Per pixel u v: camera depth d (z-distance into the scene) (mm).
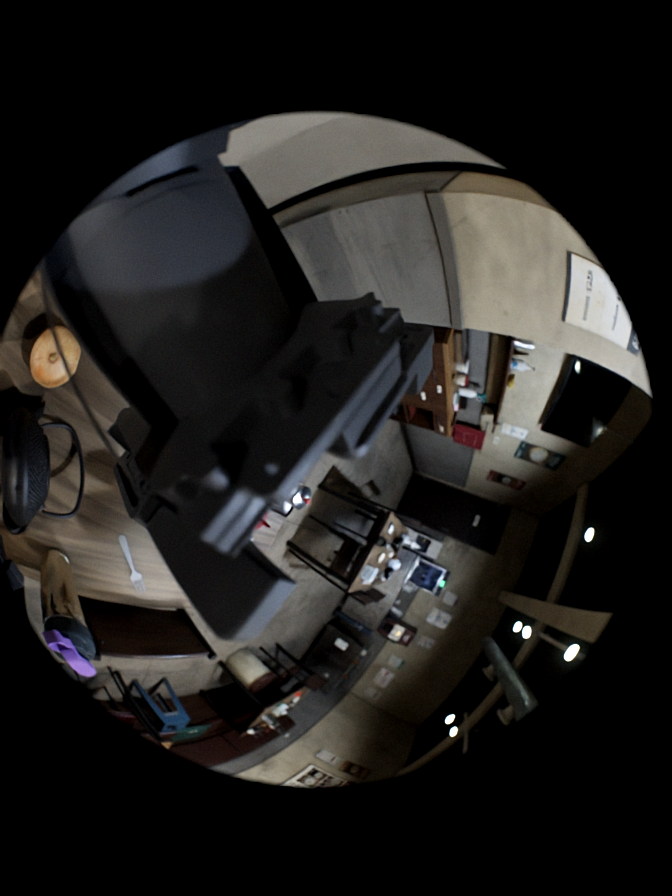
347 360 55
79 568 308
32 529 220
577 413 1238
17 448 134
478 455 2940
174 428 52
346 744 1779
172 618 536
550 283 228
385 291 471
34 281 120
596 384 923
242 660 1898
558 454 1857
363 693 3177
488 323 395
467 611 3224
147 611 485
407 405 2302
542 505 2926
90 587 328
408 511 4546
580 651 577
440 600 3539
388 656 3412
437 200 224
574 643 745
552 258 185
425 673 2965
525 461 2367
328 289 546
